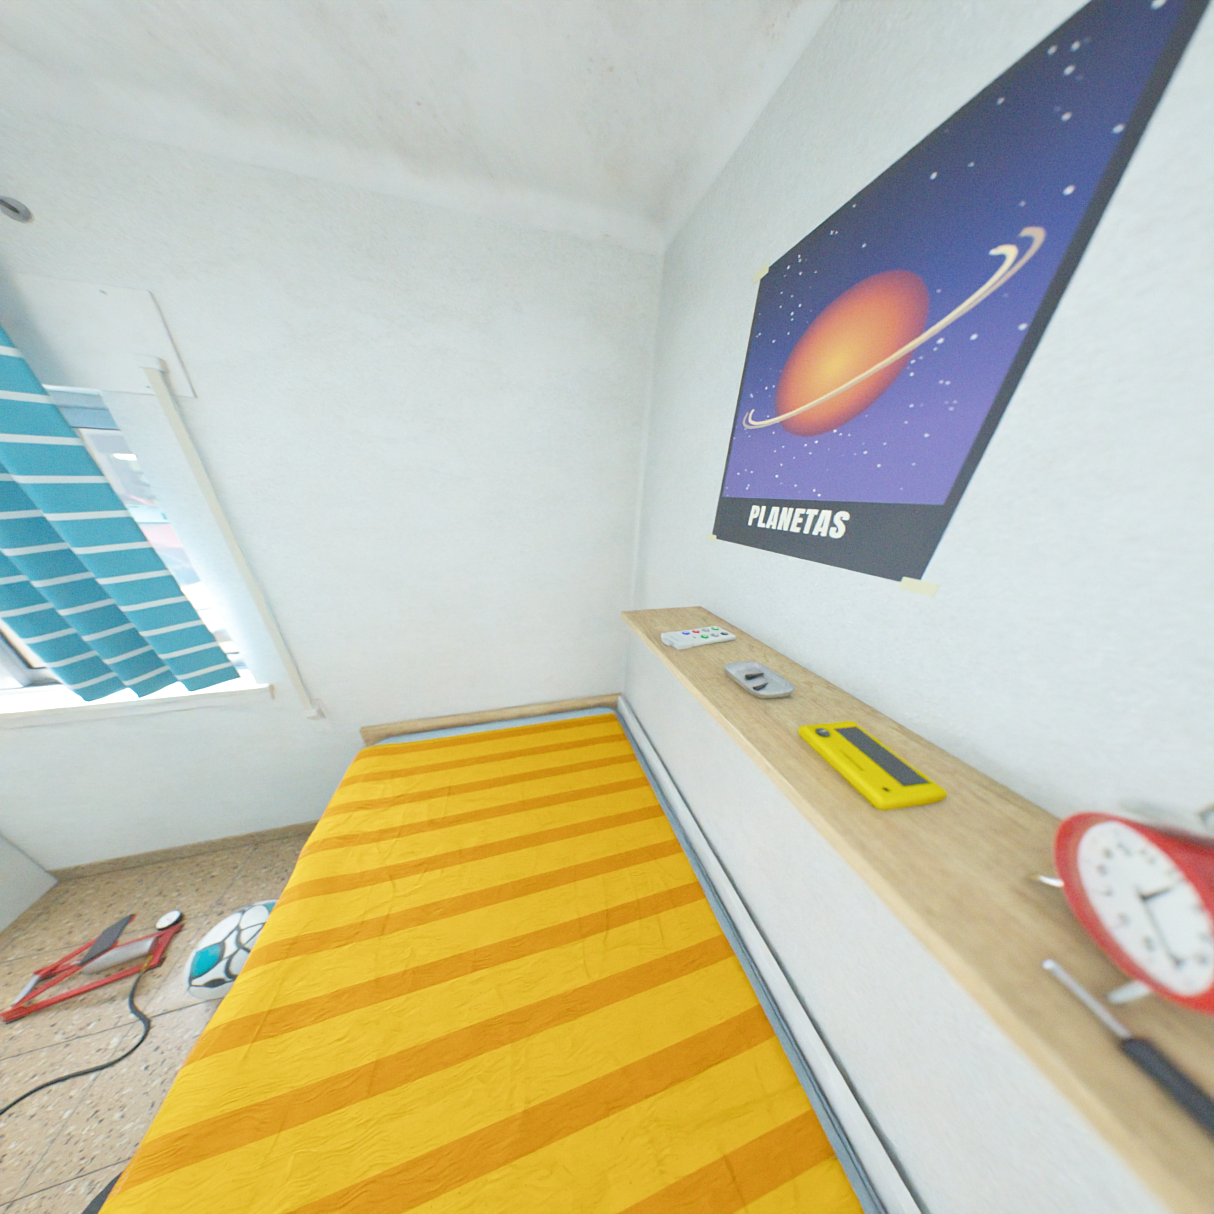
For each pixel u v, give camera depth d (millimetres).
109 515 732
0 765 985
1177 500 229
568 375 917
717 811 828
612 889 771
